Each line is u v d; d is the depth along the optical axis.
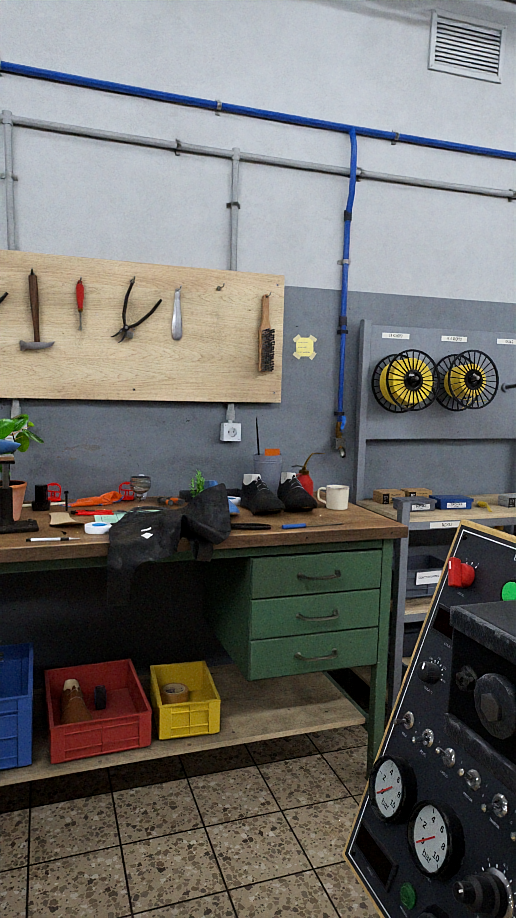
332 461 2.736
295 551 1.976
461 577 0.688
